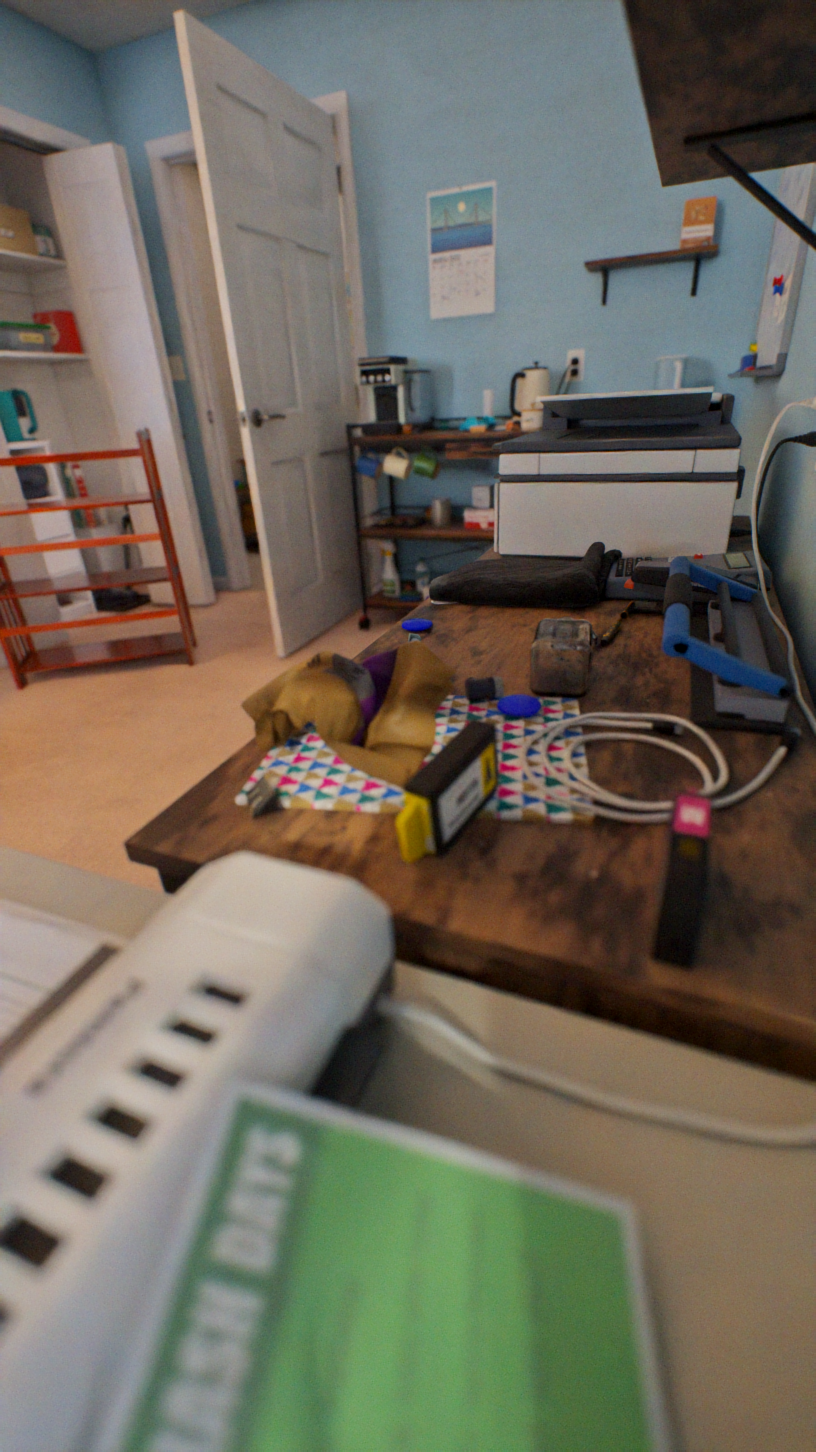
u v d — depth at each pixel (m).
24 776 1.978
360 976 0.281
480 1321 0.191
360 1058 0.266
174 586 2.586
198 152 1.975
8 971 0.353
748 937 0.331
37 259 3.103
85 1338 0.164
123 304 2.900
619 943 0.332
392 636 0.776
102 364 3.057
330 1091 0.254
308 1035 0.246
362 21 2.399
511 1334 0.191
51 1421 0.153
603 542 1.015
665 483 0.945
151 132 2.861
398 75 2.430
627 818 0.419
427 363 2.851
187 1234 0.183
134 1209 0.187
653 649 0.694
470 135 2.428
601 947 0.330
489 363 2.755
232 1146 0.203
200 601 3.525
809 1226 0.234
